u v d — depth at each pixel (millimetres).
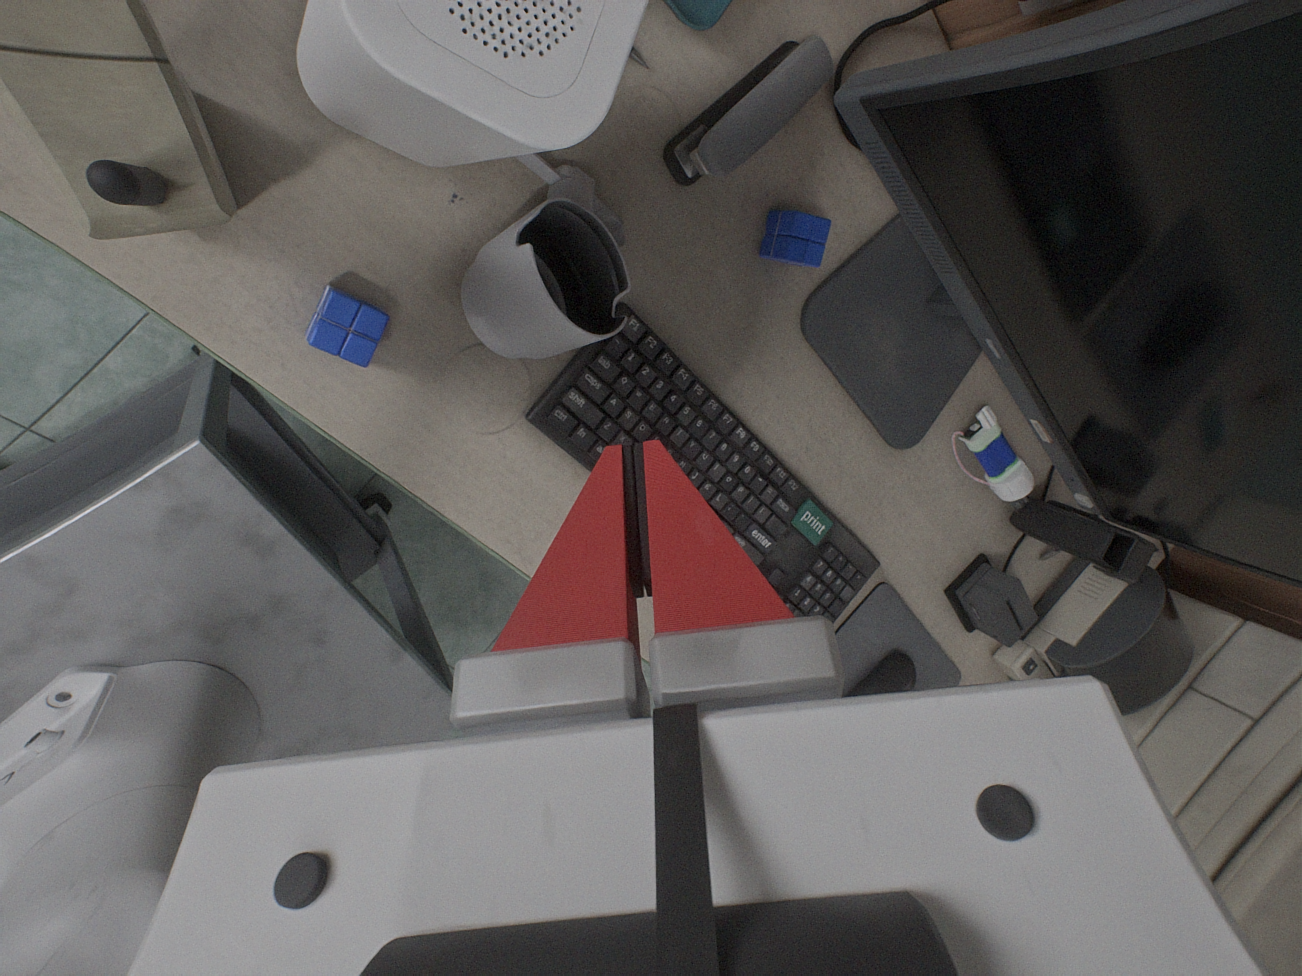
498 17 342
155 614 644
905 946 78
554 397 624
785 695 117
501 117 325
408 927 94
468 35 311
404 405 586
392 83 318
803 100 598
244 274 515
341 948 94
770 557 778
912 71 496
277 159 504
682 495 146
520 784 103
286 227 517
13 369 1091
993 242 558
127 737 584
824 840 94
